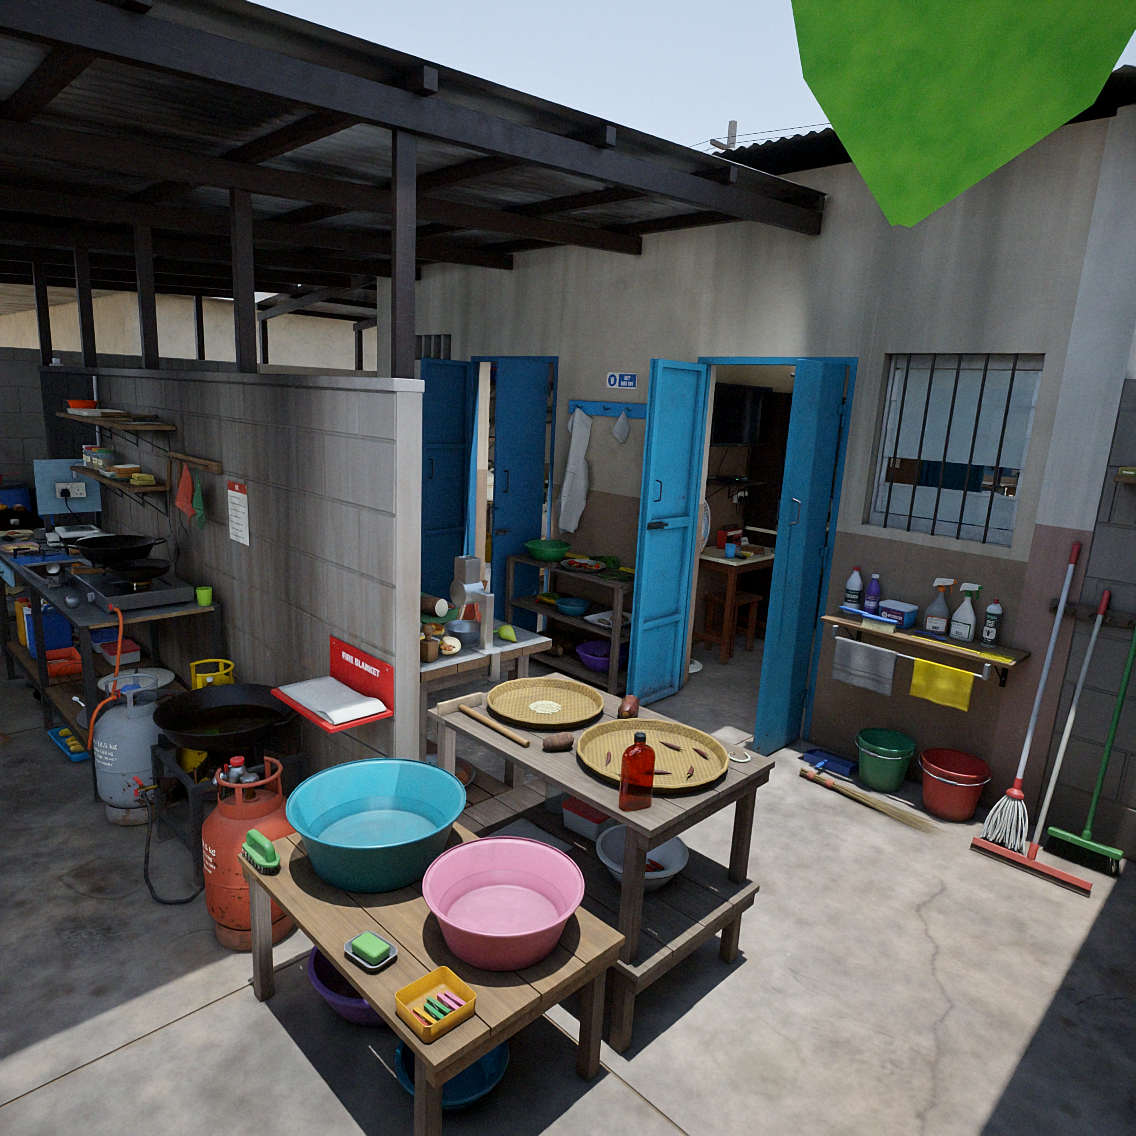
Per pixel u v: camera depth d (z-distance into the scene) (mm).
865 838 3375
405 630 2592
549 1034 2250
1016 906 2953
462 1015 1687
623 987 2143
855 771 4000
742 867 2496
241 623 3484
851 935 2743
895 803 3692
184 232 5153
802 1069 2174
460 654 2901
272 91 1965
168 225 3959
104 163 2721
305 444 2849
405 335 2399
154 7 1875
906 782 3908
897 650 3906
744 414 5566
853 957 2633
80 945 2498
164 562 3605
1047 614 3408
